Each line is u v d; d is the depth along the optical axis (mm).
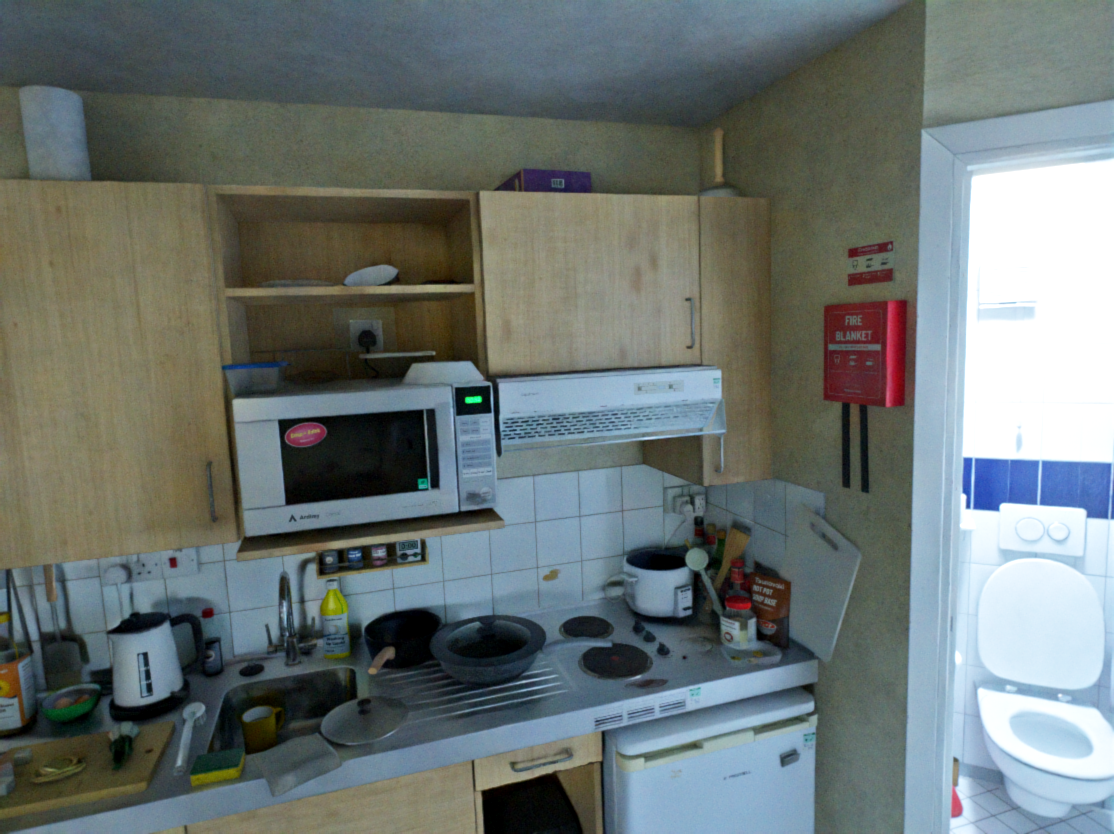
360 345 1875
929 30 1371
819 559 1769
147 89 1705
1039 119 1296
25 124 1476
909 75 1419
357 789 1503
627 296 1780
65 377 1417
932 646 1498
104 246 1414
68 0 1261
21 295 1379
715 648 1914
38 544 1433
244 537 1493
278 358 1885
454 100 1872
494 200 1649
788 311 1851
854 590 1689
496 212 1653
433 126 1961
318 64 1595
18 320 1382
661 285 1806
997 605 2428
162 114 1754
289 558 1958
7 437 1397
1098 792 1968
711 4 1378
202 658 1809
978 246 2363
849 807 1766
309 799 1473
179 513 1509
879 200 1520
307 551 1422
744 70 1739
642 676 1775
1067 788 1983
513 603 2182
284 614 1735
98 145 1719
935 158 1381
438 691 1747
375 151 1920
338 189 1558
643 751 1626
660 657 1874
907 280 1463
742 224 1861
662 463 2140
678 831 1677
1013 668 2413
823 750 1849
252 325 1857
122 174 1741
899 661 1566
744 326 1896
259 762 1459
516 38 1499
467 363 1612
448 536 2094
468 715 1630
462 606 2131
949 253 1391
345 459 1886
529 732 1593
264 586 1945
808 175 1735
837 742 1792
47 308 1395
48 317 1397
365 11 1349
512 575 2171
